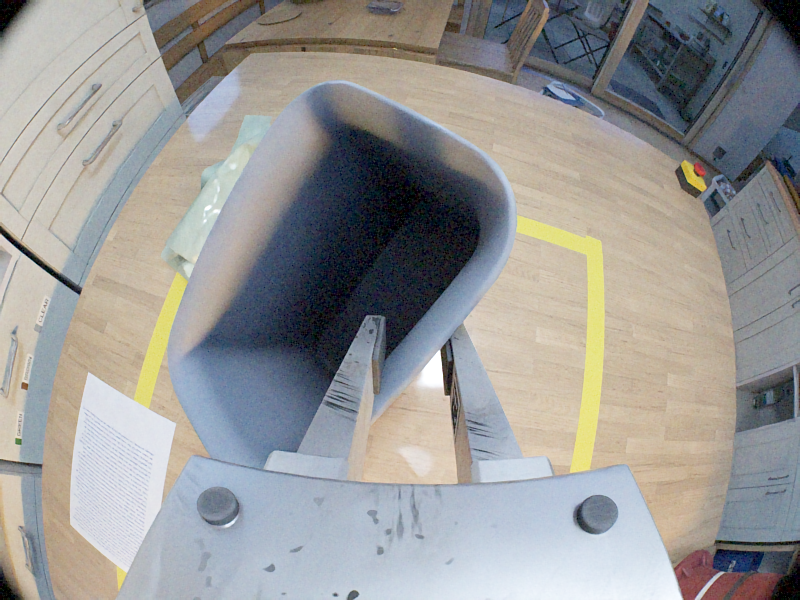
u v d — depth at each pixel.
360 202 0.210
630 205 0.545
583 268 0.478
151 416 0.357
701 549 0.280
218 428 0.182
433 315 0.118
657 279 0.486
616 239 0.508
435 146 0.114
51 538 0.225
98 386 0.359
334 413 0.082
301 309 0.247
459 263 0.245
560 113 0.635
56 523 0.246
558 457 0.375
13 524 0.188
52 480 0.279
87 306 0.402
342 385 0.094
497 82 0.657
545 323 0.441
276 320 0.236
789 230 0.734
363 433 0.091
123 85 0.476
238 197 0.159
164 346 0.394
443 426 0.385
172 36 0.924
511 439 0.072
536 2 1.042
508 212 0.099
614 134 0.636
